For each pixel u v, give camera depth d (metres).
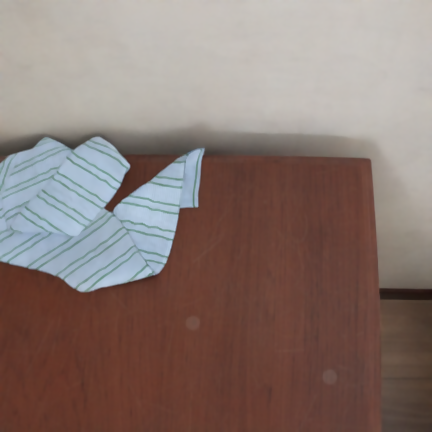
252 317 0.383
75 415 0.367
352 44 0.336
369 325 0.371
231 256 0.405
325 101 0.408
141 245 0.413
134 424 0.360
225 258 0.405
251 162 0.437
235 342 0.377
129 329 0.390
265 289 0.391
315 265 0.394
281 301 0.386
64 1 0.311
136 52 0.364
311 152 0.497
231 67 0.375
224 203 0.424
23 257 0.421
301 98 0.408
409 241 0.740
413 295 1.057
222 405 0.359
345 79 0.376
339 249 0.397
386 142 0.464
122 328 0.391
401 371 1.047
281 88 0.397
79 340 0.390
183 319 0.389
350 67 0.361
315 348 0.368
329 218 0.408
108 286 0.406
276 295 0.388
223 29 0.334
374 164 0.509
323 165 0.428
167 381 0.371
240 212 0.419
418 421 0.999
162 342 0.383
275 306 0.385
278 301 0.386
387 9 0.298
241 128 0.463
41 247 0.423
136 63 0.377
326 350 0.367
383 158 0.495
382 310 1.107
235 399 0.360
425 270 0.894
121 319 0.394
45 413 0.369
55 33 0.344
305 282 0.389
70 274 0.408
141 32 0.341
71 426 0.363
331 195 0.416
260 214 0.416
